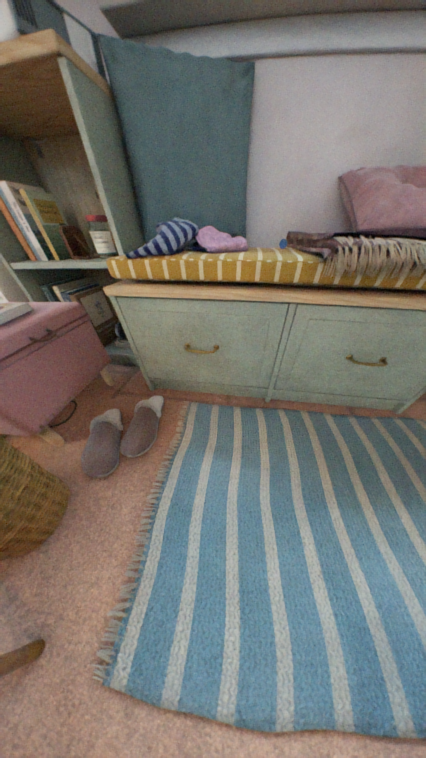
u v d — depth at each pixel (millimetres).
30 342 417
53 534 378
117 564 345
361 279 381
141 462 509
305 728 210
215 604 301
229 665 251
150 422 560
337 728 209
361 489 448
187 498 433
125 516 408
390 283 378
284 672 246
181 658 256
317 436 568
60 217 596
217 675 244
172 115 421
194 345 552
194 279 432
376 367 518
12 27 284
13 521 296
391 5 346
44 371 457
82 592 313
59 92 383
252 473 482
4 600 299
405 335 441
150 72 377
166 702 226
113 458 486
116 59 368
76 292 714
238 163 516
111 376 757
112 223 474
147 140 441
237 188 546
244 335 505
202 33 407
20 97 387
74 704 225
